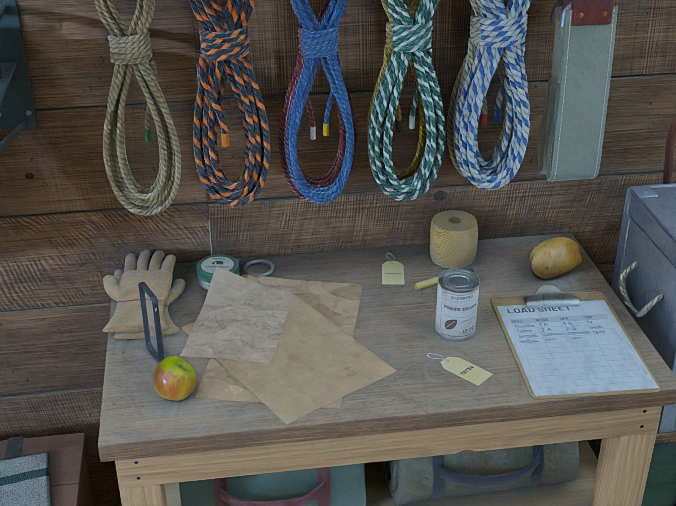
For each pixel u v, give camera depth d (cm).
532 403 166.8
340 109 175.2
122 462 162.5
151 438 159.2
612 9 173.5
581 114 181.9
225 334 183.5
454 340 181.9
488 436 171.5
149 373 174.0
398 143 200.6
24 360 214.0
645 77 200.9
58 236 200.0
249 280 197.7
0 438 223.8
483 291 196.7
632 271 199.2
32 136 188.6
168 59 184.7
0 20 168.4
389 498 196.8
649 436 177.6
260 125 178.8
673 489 214.2
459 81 182.6
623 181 212.9
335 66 171.0
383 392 169.1
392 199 206.9
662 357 189.2
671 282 183.0
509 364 175.9
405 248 211.5
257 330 184.6
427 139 180.4
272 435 162.0
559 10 177.4
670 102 204.7
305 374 173.2
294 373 173.4
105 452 158.8
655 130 207.6
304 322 187.0
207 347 180.0
